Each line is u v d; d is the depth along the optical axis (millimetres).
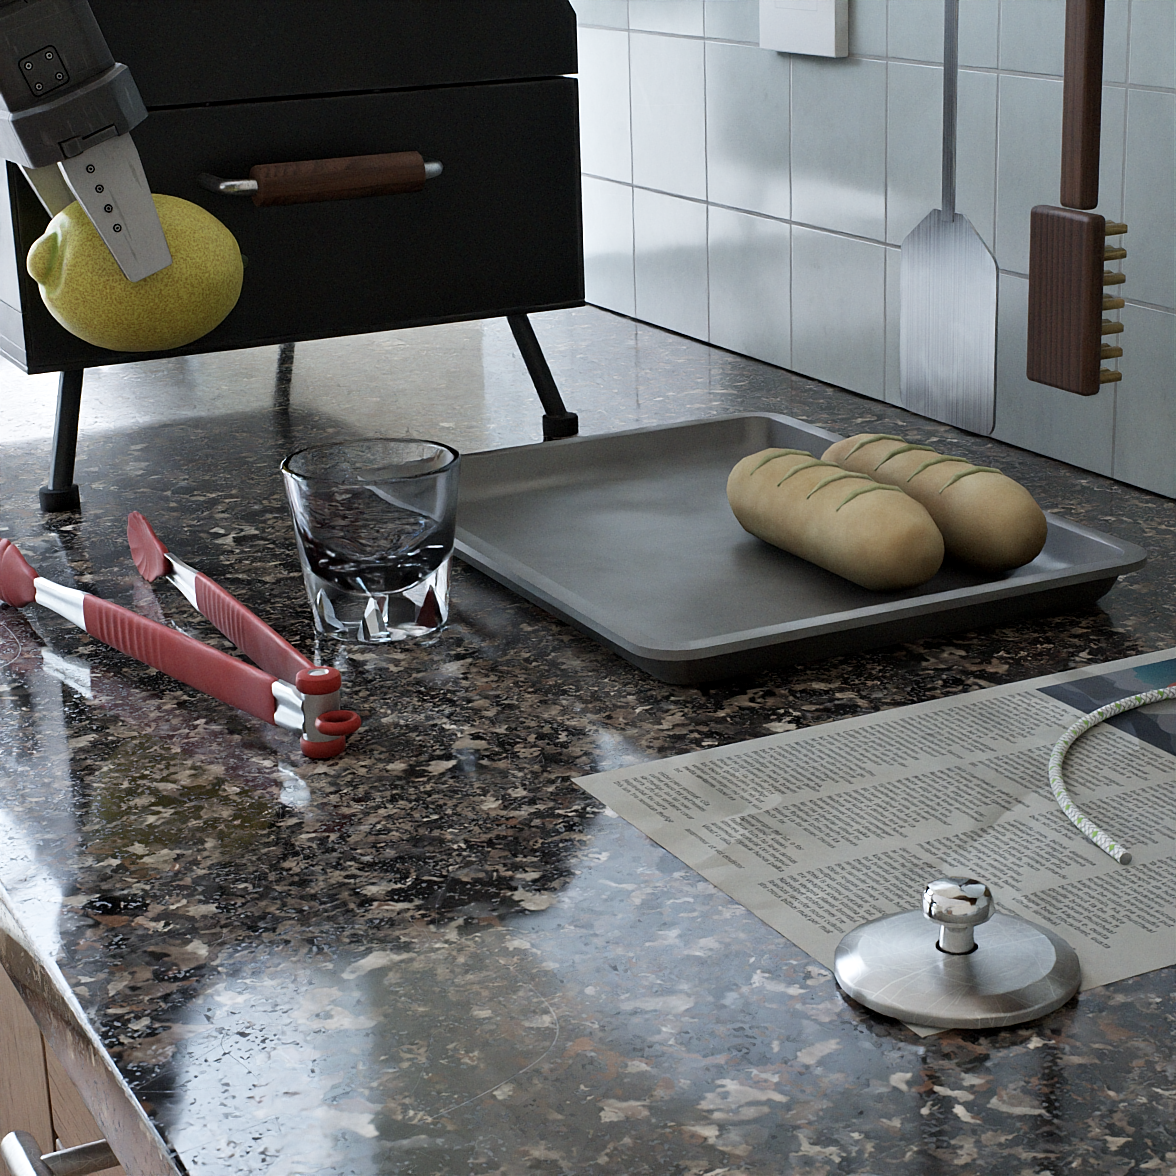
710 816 766
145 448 1273
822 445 1159
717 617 951
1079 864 721
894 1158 564
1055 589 941
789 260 1386
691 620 948
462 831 761
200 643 875
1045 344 1052
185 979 666
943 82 1120
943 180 1133
